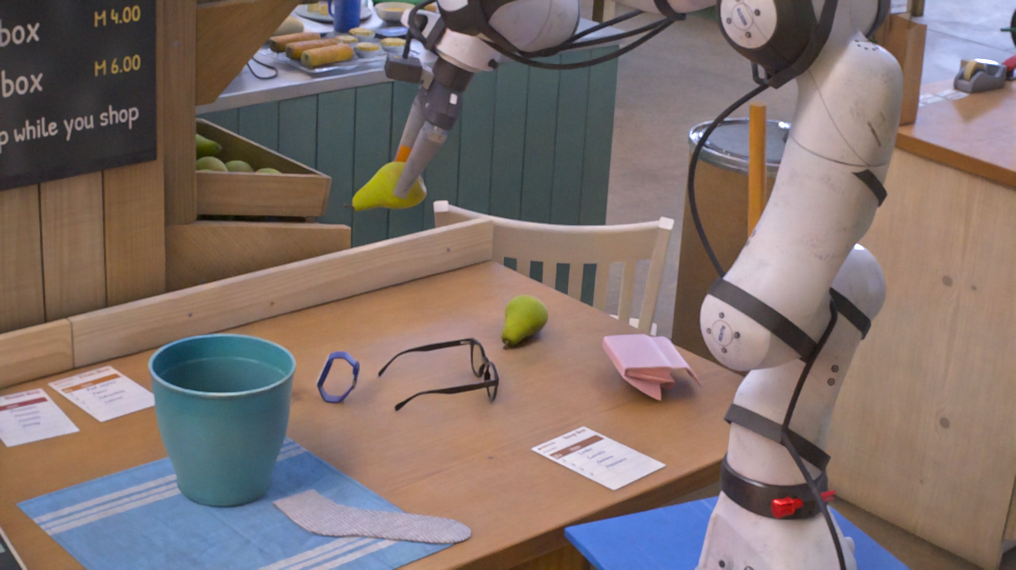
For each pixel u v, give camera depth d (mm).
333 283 2633
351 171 3982
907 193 3589
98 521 1961
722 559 1847
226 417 1940
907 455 3737
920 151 3514
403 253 2713
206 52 2407
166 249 2470
